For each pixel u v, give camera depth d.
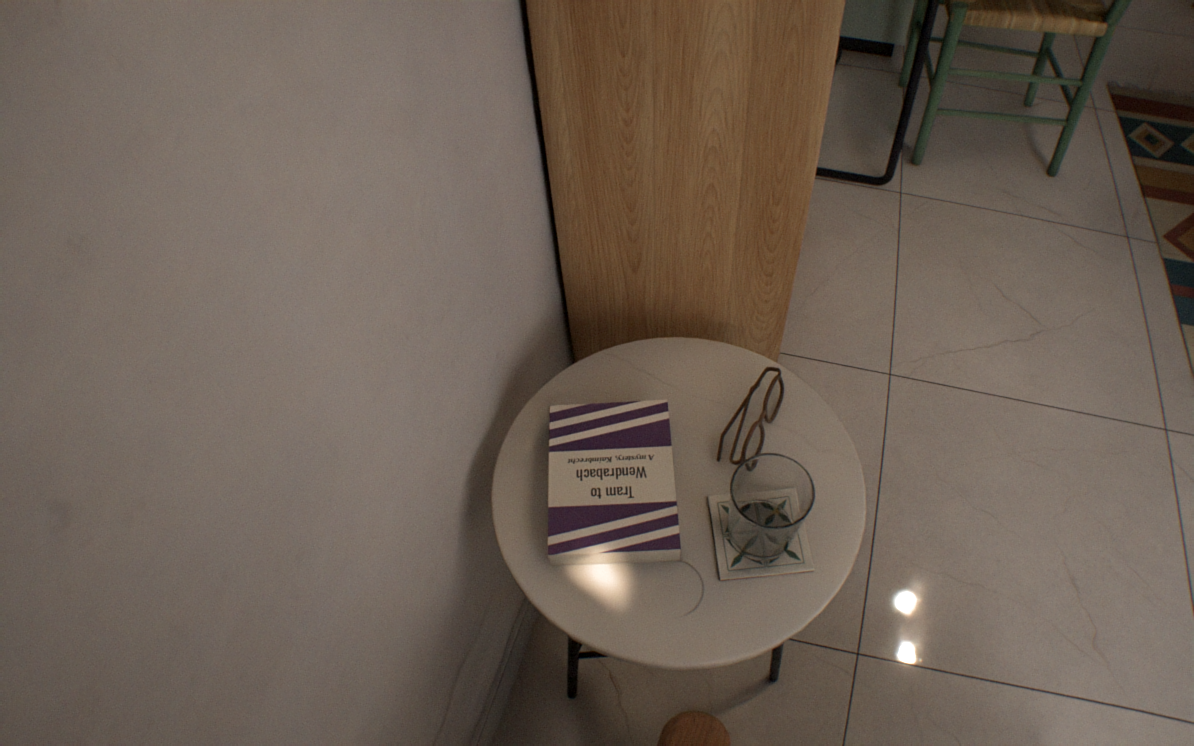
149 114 0.328
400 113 0.553
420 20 0.547
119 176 0.320
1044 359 1.517
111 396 0.341
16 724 0.308
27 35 0.259
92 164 0.303
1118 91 2.105
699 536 0.760
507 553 0.763
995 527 1.299
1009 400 1.462
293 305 0.477
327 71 0.455
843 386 1.515
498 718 1.150
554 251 0.993
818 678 1.169
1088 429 1.404
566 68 0.746
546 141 0.831
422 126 0.589
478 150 0.701
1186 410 1.408
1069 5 1.575
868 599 1.242
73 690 0.339
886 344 1.572
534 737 1.145
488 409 0.872
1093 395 1.451
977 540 1.287
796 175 0.766
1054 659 1.142
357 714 0.675
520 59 0.748
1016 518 1.305
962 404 1.466
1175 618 1.158
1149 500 1.297
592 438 0.807
